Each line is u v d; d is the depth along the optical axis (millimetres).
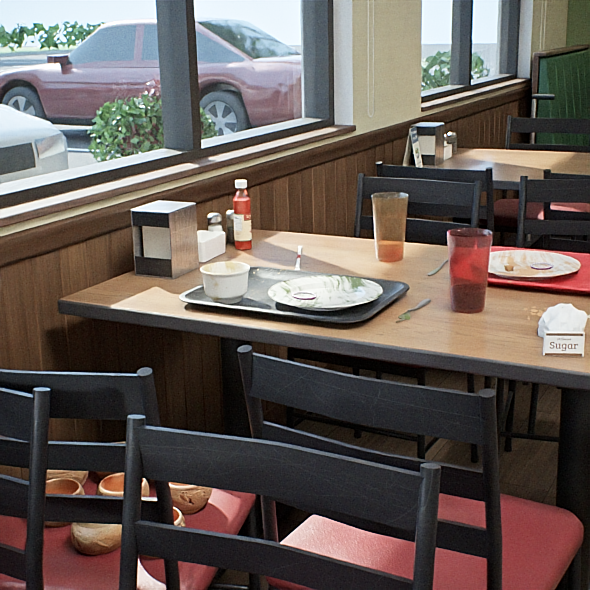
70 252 2135
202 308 1926
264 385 1377
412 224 2826
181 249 2164
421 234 3118
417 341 1703
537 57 5268
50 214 2072
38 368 2082
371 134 3543
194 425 2676
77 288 2169
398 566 1487
